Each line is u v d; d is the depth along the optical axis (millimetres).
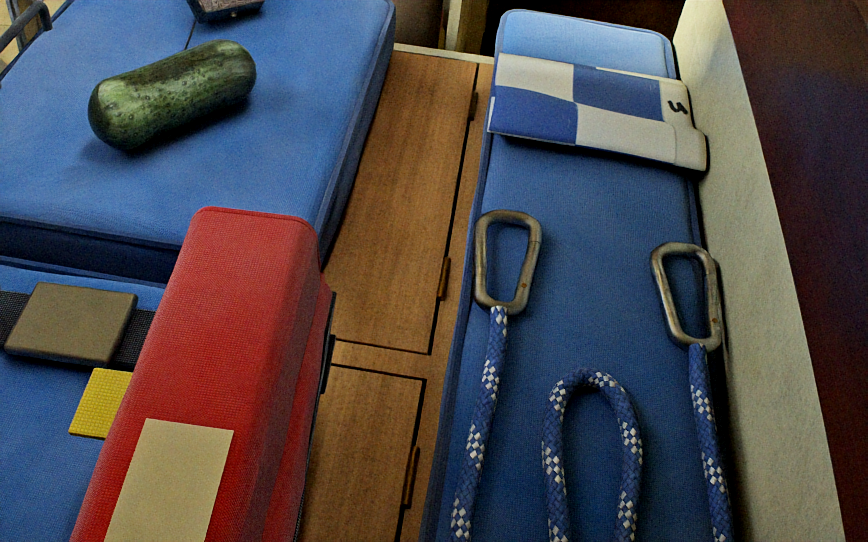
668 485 467
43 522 420
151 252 586
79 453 452
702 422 486
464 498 439
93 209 587
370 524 516
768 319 482
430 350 1086
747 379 500
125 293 517
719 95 653
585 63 774
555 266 584
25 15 703
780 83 255
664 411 502
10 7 1078
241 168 632
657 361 529
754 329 502
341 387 586
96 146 636
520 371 519
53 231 584
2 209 587
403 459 550
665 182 657
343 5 814
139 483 336
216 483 340
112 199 595
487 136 690
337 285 652
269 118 677
